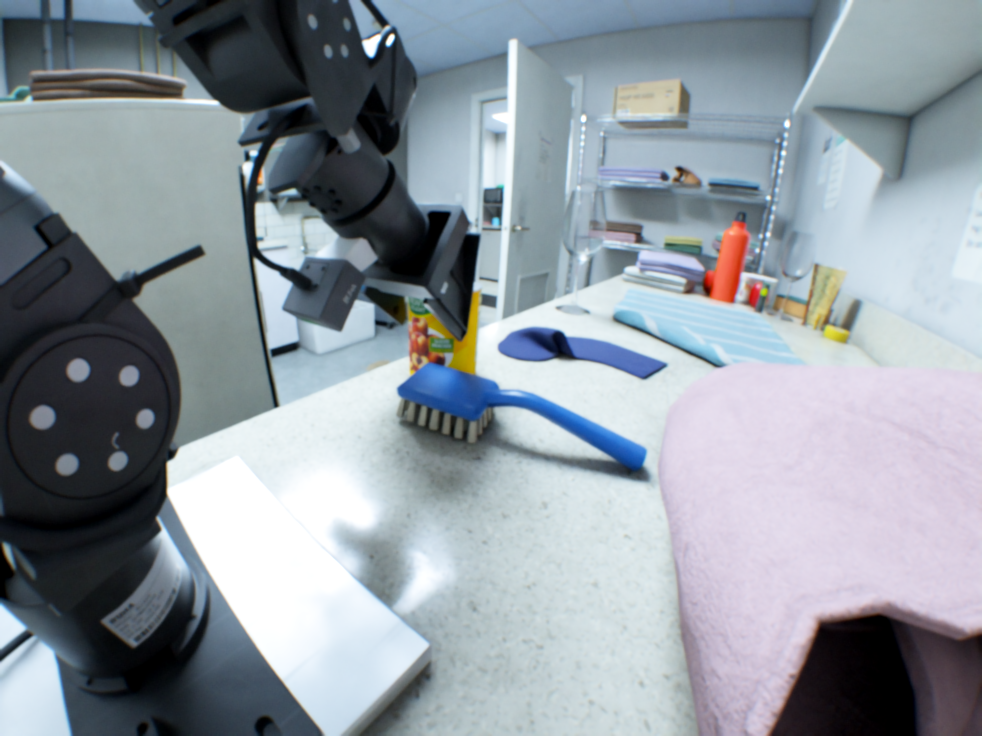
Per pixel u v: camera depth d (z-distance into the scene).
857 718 0.057
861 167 0.618
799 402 0.130
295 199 2.811
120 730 0.073
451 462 0.256
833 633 0.083
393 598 0.158
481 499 0.221
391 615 0.135
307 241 3.025
